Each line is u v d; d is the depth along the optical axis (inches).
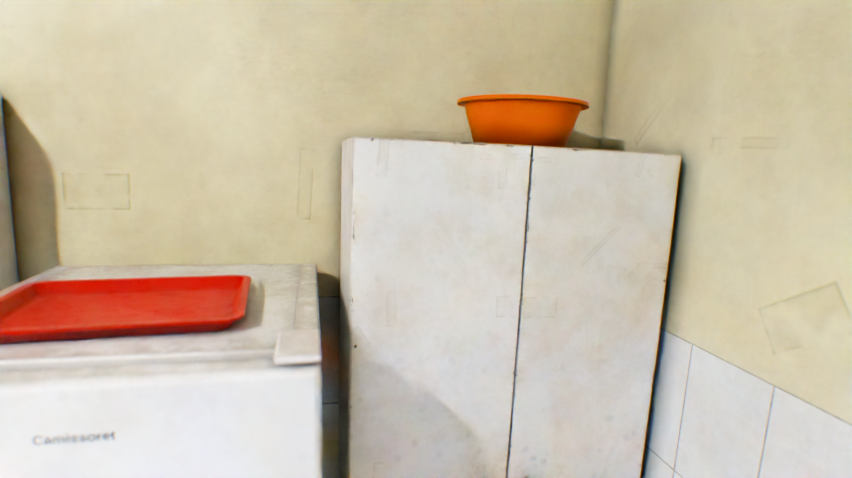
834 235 30.09
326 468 54.47
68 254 44.86
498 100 40.25
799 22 32.13
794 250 32.67
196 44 44.15
